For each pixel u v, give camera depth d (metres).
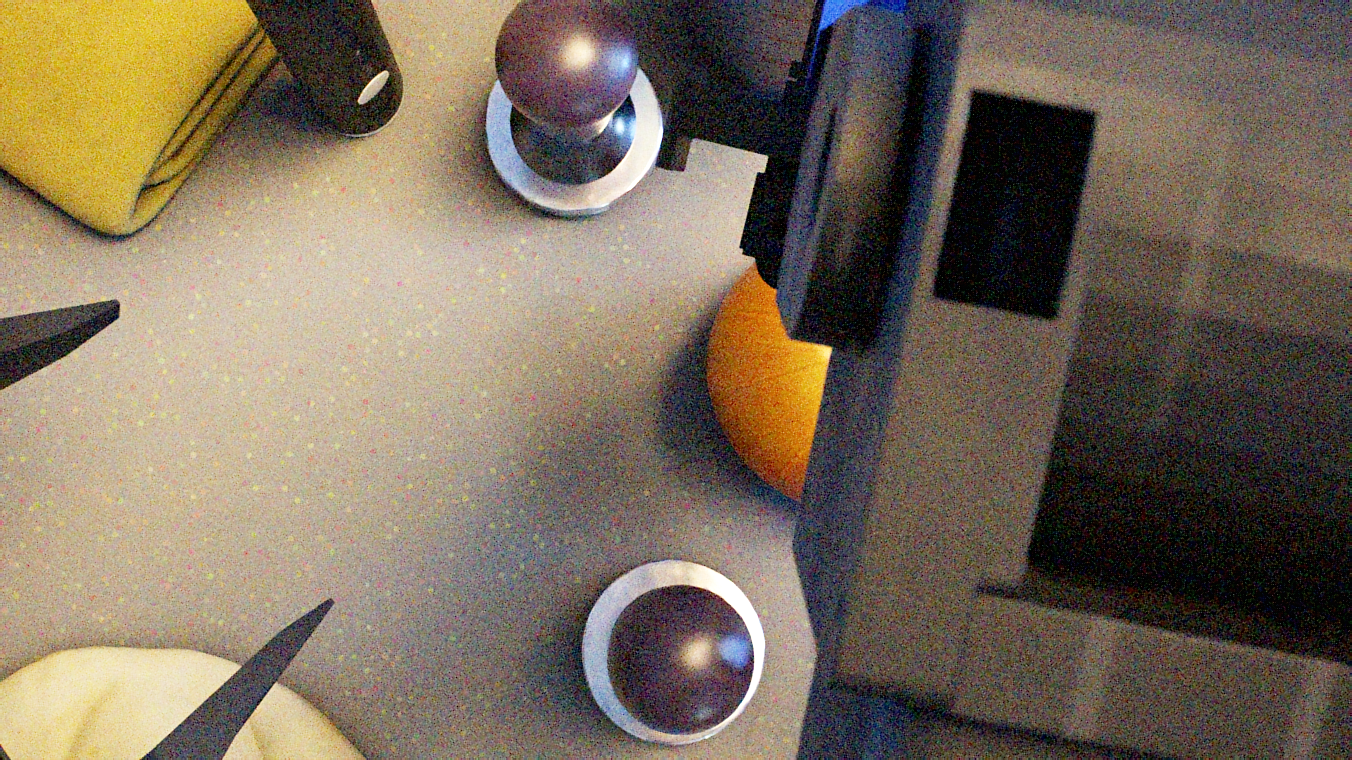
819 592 0.167
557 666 0.597
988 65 0.142
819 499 0.184
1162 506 0.154
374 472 0.601
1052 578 0.168
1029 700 0.147
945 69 0.149
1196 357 0.144
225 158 0.610
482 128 0.614
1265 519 0.153
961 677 0.147
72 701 0.579
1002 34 0.143
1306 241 0.142
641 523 0.602
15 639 0.593
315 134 0.612
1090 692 0.147
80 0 0.581
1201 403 0.146
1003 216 0.176
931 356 0.143
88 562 0.596
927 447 0.144
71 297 0.604
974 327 0.143
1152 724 0.148
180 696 0.579
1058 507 0.156
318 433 0.602
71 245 0.606
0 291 0.604
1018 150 0.175
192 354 0.604
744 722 0.596
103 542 0.597
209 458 0.600
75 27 0.579
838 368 0.190
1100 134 0.142
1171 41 0.144
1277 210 0.142
